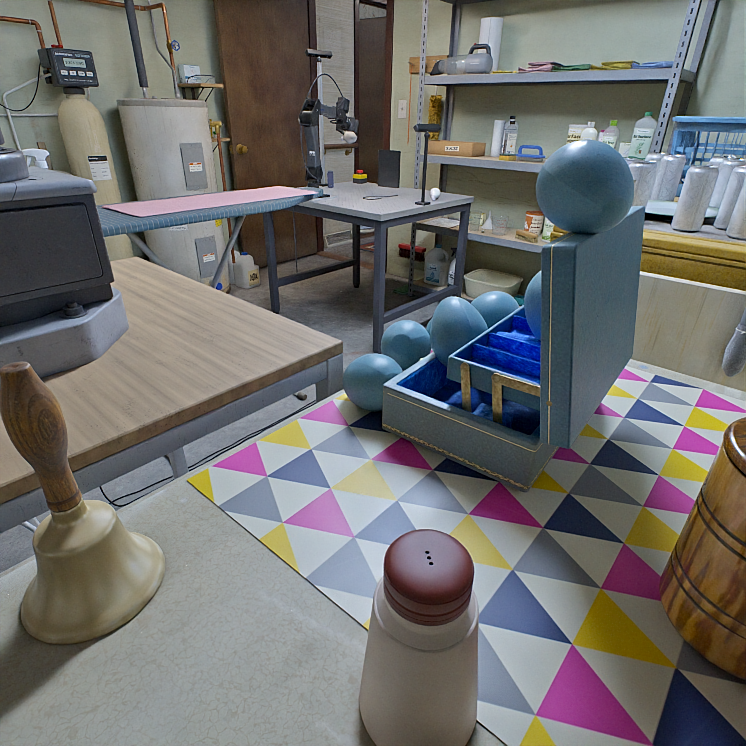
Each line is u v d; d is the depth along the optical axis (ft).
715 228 4.108
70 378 1.589
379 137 17.654
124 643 0.920
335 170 14.928
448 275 10.976
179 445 1.481
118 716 0.810
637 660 0.908
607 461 1.432
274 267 9.894
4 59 8.391
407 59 10.675
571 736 0.794
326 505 1.249
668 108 7.100
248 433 6.533
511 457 1.274
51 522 0.923
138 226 4.656
